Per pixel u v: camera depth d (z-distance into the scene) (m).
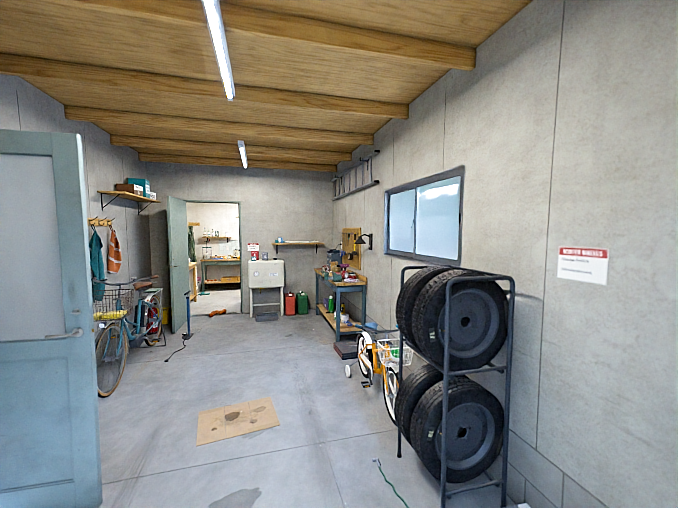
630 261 1.186
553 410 1.507
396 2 1.588
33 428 1.632
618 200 1.221
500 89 1.792
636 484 1.191
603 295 1.279
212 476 1.920
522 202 1.654
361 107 2.746
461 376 1.905
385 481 1.882
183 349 3.923
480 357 1.671
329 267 4.957
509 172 1.735
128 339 3.411
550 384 1.518
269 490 1.816
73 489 1.683
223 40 1.641
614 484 1.263
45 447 1.650
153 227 5.116
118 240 3.982
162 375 3.231
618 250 1.224
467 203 2.084
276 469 1.972
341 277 4.093
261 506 1.714
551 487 1.525
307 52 2.028
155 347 3.992
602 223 1.278
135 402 2.735
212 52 2.038
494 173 1.844
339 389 2.945
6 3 1.642
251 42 1.926
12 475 1.633
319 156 4.495
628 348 1.200
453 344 1.658
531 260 1.606
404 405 1.834
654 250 1.117
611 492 1.275
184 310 5.001
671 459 1.090
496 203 1.832
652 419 1.136
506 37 1.748
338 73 2.294
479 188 1.969
